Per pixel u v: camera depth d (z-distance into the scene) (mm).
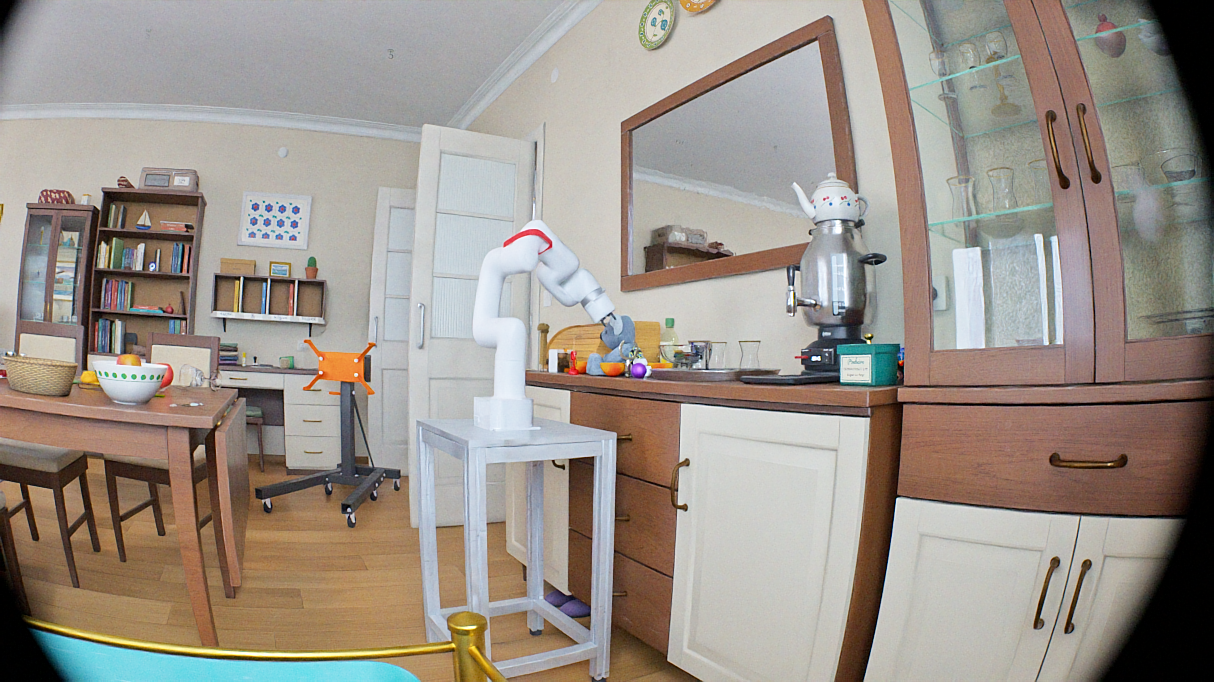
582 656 1345
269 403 4050
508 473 2224
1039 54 649
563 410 1862
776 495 1078
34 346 1502
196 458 1811
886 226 1382
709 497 1248
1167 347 466
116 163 3481
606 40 2701
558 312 2962
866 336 1044
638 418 1507
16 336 1457
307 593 1793
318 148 4408
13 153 2872
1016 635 612
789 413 1072
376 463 3996
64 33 2185
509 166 3242
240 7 2579
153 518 2177
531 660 1278
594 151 2741
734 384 1219
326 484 3315
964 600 721
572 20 3006
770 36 1753
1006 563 670
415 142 4834
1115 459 528
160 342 2089
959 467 788
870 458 921
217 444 1035
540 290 3157
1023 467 679
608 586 1400
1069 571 563
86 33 2296
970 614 702
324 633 1504
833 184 1326
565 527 1808
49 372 890
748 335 1822
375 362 4062
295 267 4277
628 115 2499
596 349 2007
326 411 3854
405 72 3692
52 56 2369
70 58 2494
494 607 1621
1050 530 609
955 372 819
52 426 855
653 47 2295
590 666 1391
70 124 3210
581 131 2866
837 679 879
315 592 1817
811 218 1353
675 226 2159
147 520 2123
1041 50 644
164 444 1012
